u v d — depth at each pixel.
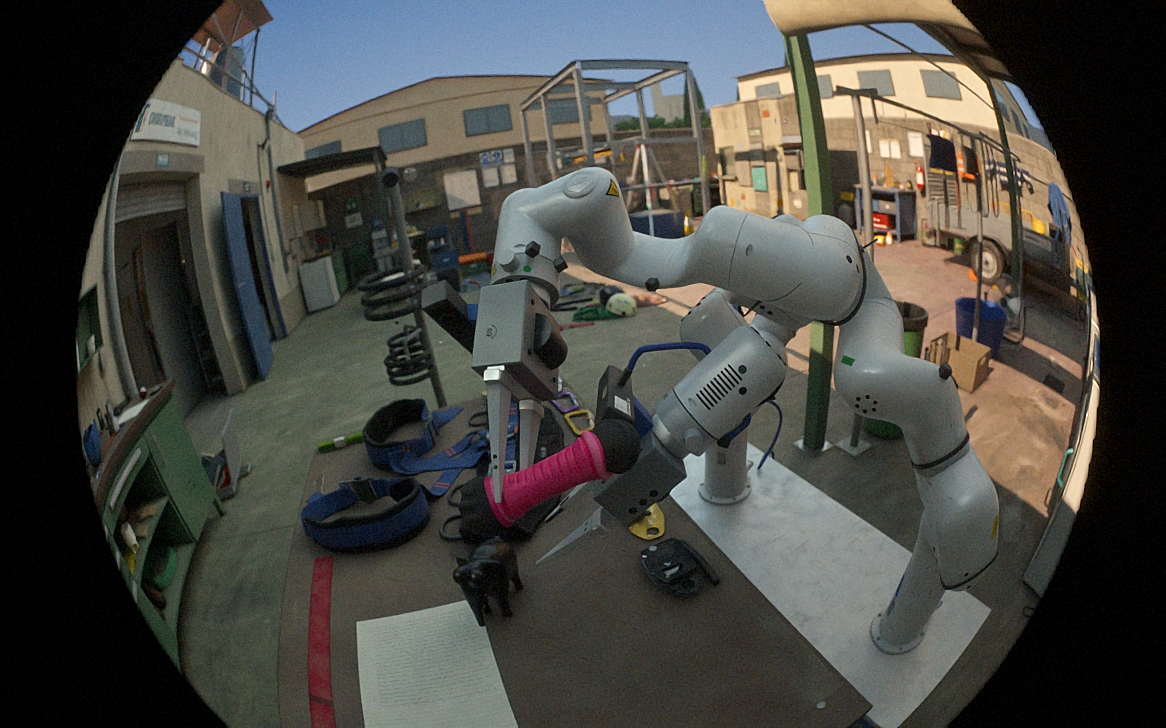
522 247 0.487
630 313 4.216
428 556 0.742
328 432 2.848
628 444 0.382
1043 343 2.357
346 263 8.924
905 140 5.952
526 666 0.521
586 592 0.641
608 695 0.466
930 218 4.636
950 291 3.836
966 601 0.531
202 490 1.763
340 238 8.756
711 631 0.537
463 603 0.634
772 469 1.087
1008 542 1.056
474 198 9.523
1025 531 1.035
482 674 0.507
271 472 2.404
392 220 9.063
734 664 0.477
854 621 0.621
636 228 7.724
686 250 0.494
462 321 0.491
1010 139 3.569
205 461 2.167
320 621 0.582
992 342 2.309
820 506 0.926
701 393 0.461
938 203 4.685
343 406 3.225
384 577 0.692
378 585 0.674
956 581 0.372
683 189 10.493
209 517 1.932
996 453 1.555
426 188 9.106
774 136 7.519
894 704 0.415
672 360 3.203
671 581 0.614
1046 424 1.527
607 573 0.672
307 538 0.789
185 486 1.583
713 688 0.450
